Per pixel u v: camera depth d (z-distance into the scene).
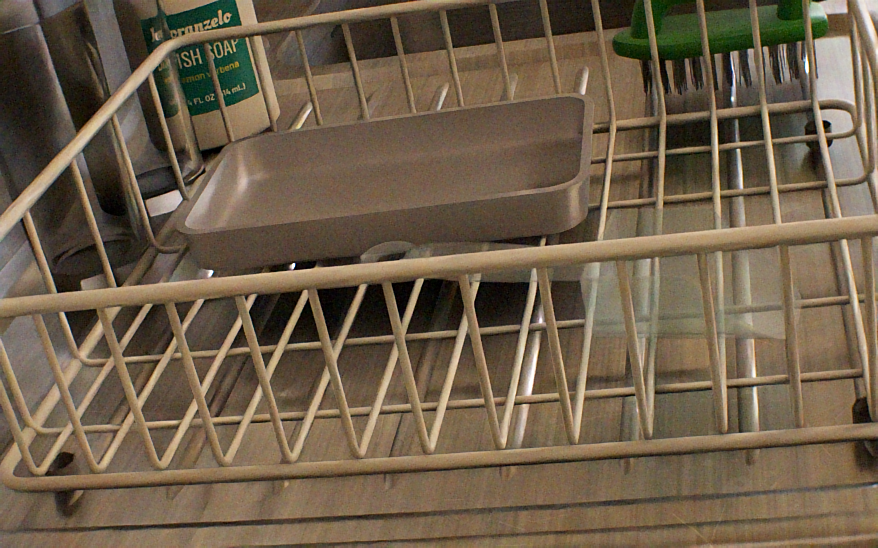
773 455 0.520
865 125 0.656
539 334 0.626
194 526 0.538
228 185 0.766
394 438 0.576
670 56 0.818
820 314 0.600
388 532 0.513
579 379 0.555
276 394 0.626
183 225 0.695
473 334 0.499
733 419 0.545
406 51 1.376
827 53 0.859
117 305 0.515
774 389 0.557
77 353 0.650
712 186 0.684
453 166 0.757
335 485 0.557
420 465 0.528
